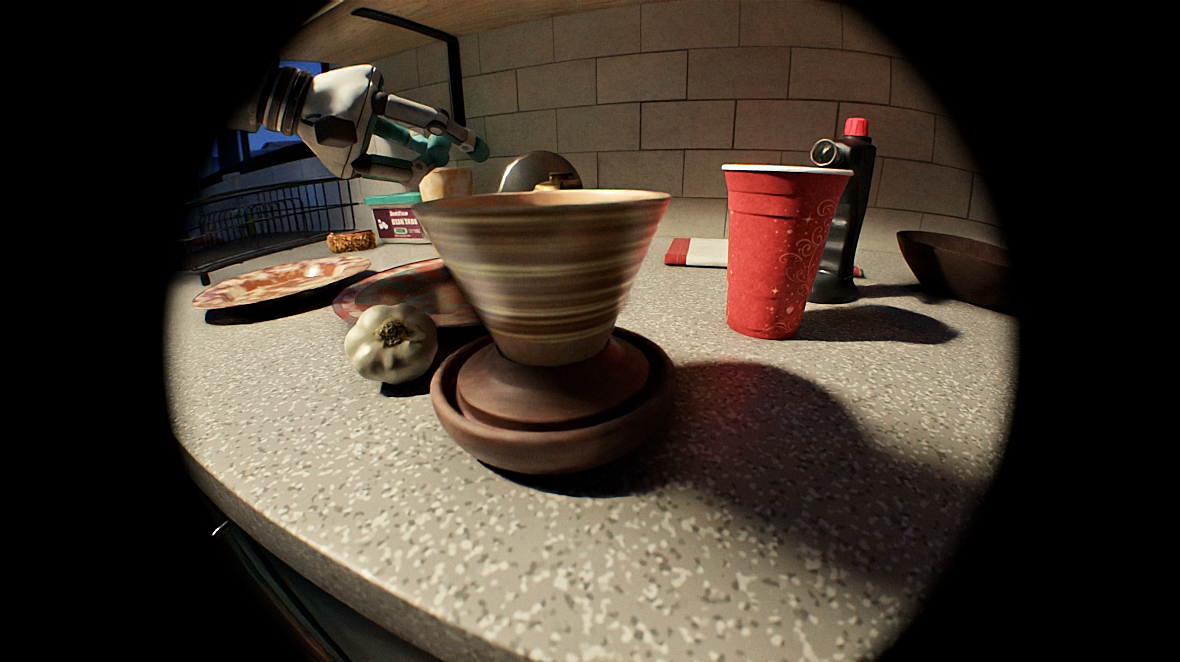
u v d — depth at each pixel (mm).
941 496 119
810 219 206
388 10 462
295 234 728
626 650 85
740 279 242
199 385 202
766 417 171
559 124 635
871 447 148
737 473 139
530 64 607
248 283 391
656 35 529
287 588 397
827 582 97
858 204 291
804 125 514
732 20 487
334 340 263
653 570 105
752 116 534
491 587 101
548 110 631
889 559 100
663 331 265
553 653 84
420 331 202
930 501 118
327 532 115
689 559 108
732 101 534
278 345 257
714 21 495
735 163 569
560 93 612
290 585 381
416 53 661
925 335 250
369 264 416
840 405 177
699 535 115
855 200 289
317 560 115
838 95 481
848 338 248
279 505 124
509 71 623
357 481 137
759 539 113
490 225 102
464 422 131
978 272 281
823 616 88
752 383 199
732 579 101
